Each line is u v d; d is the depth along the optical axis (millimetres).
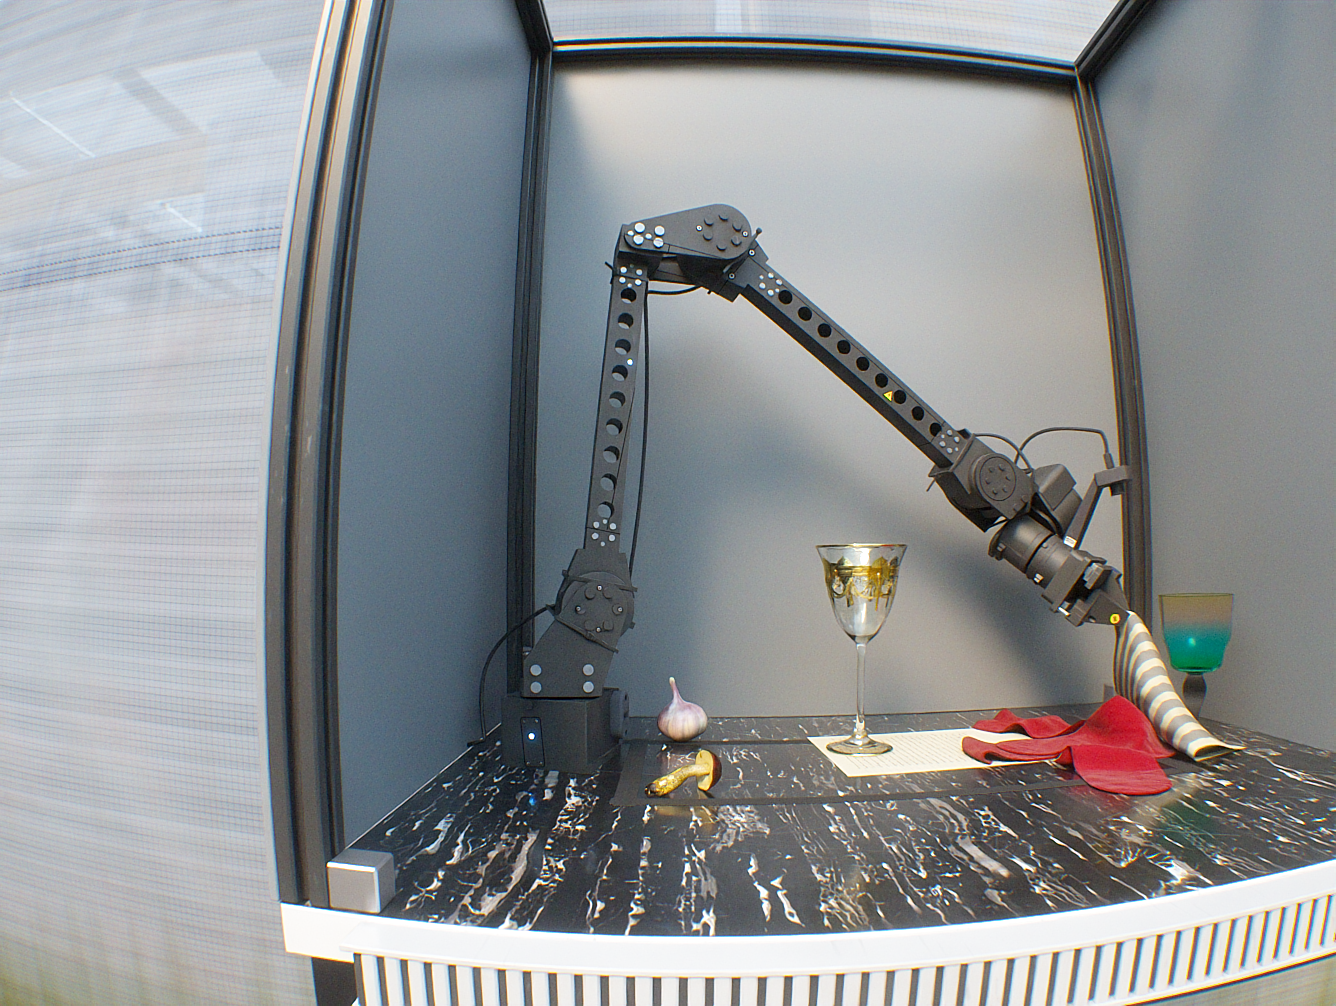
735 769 698
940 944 340
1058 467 826
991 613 955
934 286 987
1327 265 572
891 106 1008
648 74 1021
